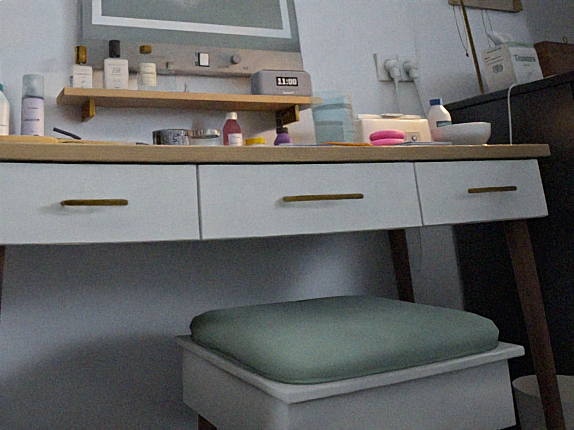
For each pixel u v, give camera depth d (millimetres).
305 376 640
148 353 1087
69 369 1043
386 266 1275
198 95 1180
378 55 1457
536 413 896
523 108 1174
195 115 1282
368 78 1437
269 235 761
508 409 708
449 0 1598
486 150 890
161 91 1163
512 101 1203
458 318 746
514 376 1118
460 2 1459
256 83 1262
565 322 1023
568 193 1051
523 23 1665
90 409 1027
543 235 1096
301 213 783
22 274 1081
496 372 721
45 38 1255
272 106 1264
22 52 1231
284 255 1224
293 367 644
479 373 713
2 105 1090
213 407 803
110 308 1099
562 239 1053
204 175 767
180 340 918
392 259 1224
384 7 1531
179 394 1074
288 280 1207
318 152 808
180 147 759
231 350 757
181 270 1159
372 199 819
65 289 1091
